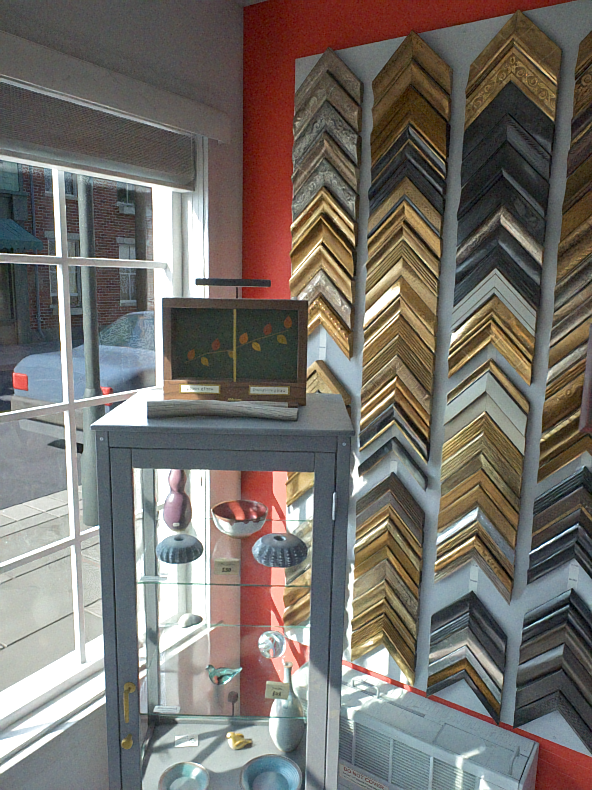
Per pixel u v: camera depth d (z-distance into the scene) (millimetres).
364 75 1797
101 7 1563
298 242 1957
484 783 1704
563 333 1587
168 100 1697
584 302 1544
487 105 1604
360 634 2058
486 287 1670
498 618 1810
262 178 2053
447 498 1822
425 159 1719
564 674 1699
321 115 1852
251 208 2094
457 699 1920
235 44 1989
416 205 1746
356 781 1947
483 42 1608
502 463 1715
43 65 1381
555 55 1509
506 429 1702
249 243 2119
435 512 1871
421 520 1874
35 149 1508
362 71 1799
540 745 1807
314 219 1931
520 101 1560
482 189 1629
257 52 1995
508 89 1571
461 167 1659
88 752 1825
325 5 1845
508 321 1656
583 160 1507
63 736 1702
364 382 1914
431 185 1718
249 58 2015
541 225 1573
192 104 1780
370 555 1994
